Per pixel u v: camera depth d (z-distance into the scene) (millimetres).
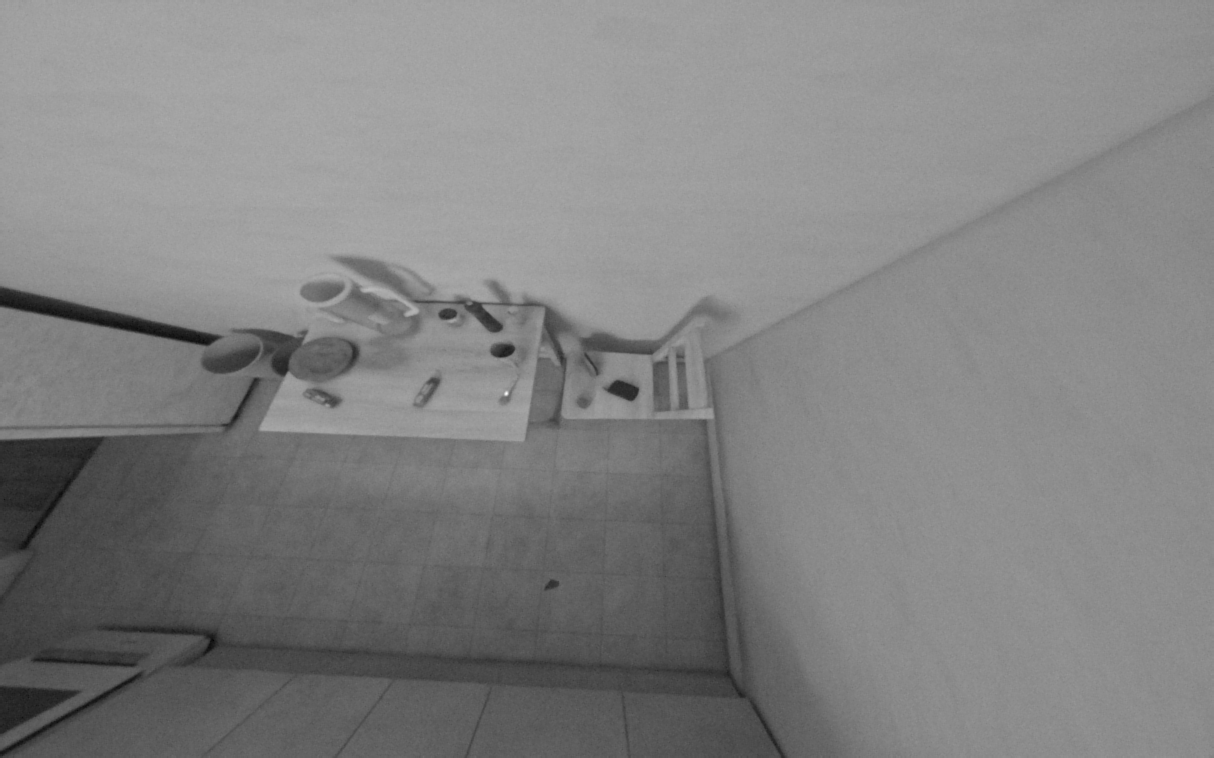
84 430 996
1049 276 371
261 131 350
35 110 335
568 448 1376
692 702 906
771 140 337
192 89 306
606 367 1069
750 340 1079
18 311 869
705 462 1348
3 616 1136
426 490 1307
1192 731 269
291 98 311
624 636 1102
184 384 1232
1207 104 279
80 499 1299
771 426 922
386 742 765
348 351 762
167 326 1252
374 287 599
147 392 1131
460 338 793
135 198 473
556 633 1107
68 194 470
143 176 427
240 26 254
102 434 1033
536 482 1318
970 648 423
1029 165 356
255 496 1301
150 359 1134
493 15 241
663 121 321
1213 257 272
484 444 1385
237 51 272
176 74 293
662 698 916
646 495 1294
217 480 1328
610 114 315
